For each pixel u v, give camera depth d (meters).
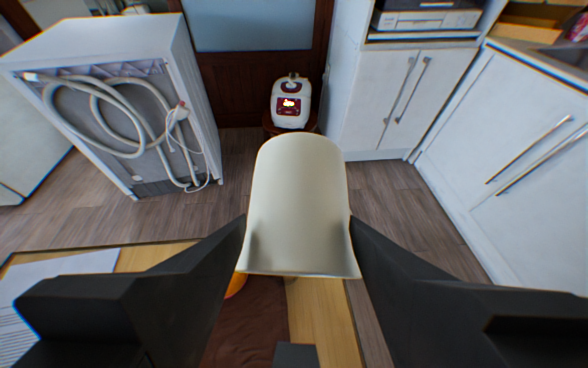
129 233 1.251
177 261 0.077
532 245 0.857
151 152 1.143
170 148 1.066
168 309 0.063
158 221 1.303
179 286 0.067
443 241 1.217
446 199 1.335
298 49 1.505
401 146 1.468
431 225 1.284
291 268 0.101
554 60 0.796
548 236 0.805
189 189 1.463
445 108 1.268
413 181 1.514
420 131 1.374
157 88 0.906
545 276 0.821
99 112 0.908
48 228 1.272
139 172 1.226
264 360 0.322
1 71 0.737
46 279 0.051
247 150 1.732
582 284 0.721
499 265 1.036
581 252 0.719
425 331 0.062
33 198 1.417
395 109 1.229
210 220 1.307
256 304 0.371
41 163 1.476
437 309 0.057
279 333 0.344
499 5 0.892
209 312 0.087
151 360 0.056
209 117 1.473
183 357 0.071
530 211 0.857
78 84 0.792
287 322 0.354
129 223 1.294
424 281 0.062
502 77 0.930
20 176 1.350
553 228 0.789
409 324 0.069
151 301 0.056
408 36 0.951
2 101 1.282
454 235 1.242
